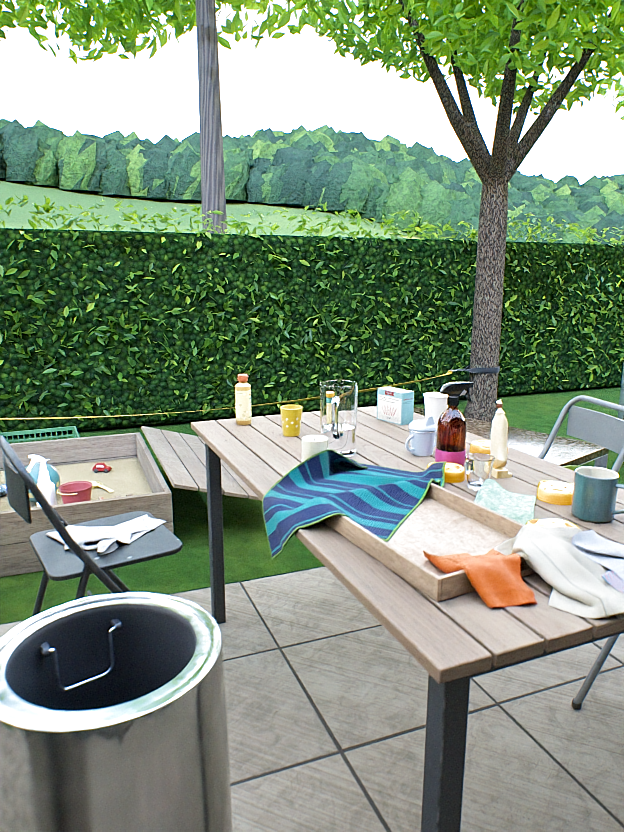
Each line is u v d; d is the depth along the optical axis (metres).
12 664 0.810
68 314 4.749
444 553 1.110
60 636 0.898
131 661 0.947
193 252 4.999
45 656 0.861
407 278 5.758
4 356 4.644
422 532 1.202
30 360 4.715
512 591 0.953
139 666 0.948
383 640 2.153
